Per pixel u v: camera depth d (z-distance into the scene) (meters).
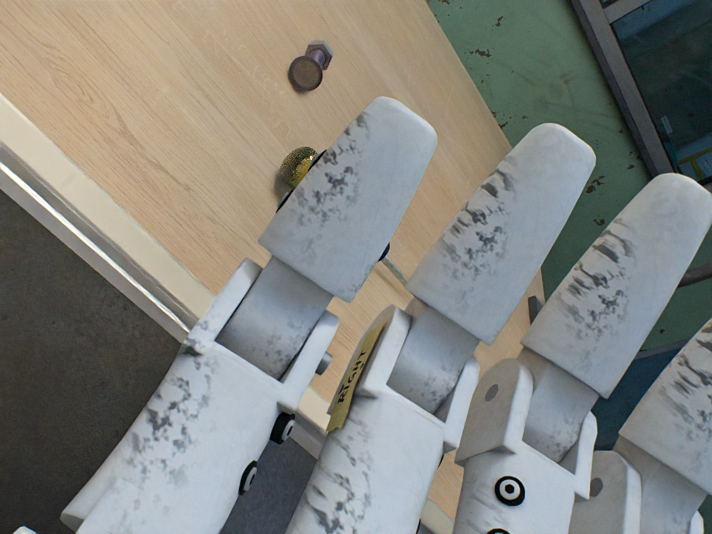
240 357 0.059
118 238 0.261
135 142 0.270
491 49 1.492
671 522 0.075
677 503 0.075
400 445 0.062
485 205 0.070
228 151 0.328
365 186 0.063
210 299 0.277
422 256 0.509
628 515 0.072
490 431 0.073
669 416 0.076
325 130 0.444
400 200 0.064
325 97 0.468
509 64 1.508
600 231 1.788
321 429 0.353
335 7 0.571
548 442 0.075
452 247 0.070
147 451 0.050
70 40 0.260
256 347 0.063
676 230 0.075
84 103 0.253
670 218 0.074
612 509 0.074
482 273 0.069
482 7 1.430
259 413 0.057
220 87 0.347
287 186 0.367
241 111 0.356
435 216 0.578
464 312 0.069
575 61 1.472
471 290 0.069
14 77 0.228
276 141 0.377
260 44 0.410
